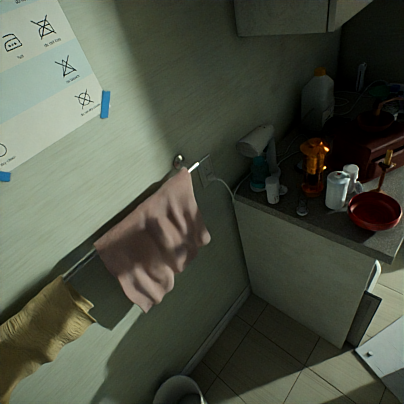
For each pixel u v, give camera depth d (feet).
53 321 2.039
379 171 3.148
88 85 1.916
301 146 2.945
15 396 2.358
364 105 4.445
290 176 3.645
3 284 1.957
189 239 2.988
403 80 4.504
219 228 3.924
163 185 2.532
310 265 3.550
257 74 3.325
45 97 1.741
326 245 3.064
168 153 2.707
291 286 4.310
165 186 2.516
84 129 2.007
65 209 2.113
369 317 3.580
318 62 4.413
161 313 3.588
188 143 2.864
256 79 3.345
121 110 2.173
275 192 3.220
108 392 3.331
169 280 2.935
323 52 4.421
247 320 5.337
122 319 3.056
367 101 4.510
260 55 3.238
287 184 3.550
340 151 3.473
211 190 3.458
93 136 2.077
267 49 3.297
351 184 3.083
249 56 3.097
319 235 3.036
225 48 2.776
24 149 1.758
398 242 2.610
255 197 3.520
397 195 3.006
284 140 4.271
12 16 1.486
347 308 3.615
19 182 1.806
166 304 3.601
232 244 4.394
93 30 1.816
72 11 1.690
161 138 2.575
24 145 1.750
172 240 2.794
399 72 4.471
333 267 3.240
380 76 4.689
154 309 3.441
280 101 3.952
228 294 4.966
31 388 2.455
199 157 3.070
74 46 1.764
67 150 1.969
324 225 2.956
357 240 2.731
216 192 3.555
